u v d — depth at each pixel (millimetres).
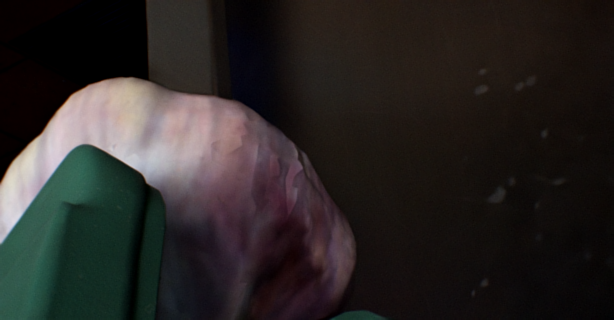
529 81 342
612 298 302
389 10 384
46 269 98
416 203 351
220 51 389
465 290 330
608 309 302
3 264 124
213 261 141
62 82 2356
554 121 333
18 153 2650
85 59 2280
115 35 2217
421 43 371
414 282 341
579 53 336
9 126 2513
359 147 371
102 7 2112
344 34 392
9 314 98
